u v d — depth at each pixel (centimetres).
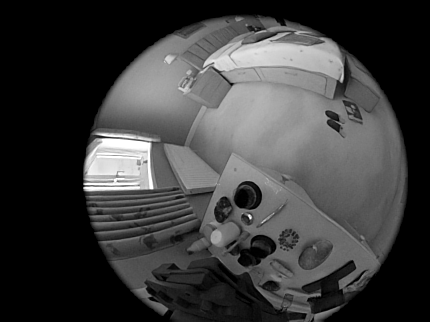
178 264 22.3
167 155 89.4
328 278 9.6
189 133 164.3
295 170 85.6
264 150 101.0
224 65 68.0
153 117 87.7
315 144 74.7
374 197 34.6
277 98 90.4
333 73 20.2
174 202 38.6
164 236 22.7
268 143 98.7
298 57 26.5
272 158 96.9
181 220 33.2
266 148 99.9
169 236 24.8
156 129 104.8
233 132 121.5
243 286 5.7
